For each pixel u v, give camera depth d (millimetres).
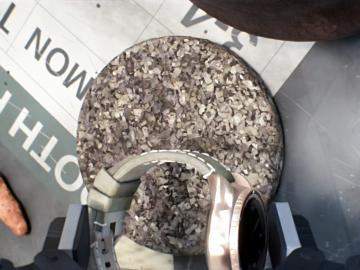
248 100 349
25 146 419
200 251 367
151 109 370
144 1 381
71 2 398
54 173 413
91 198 296
